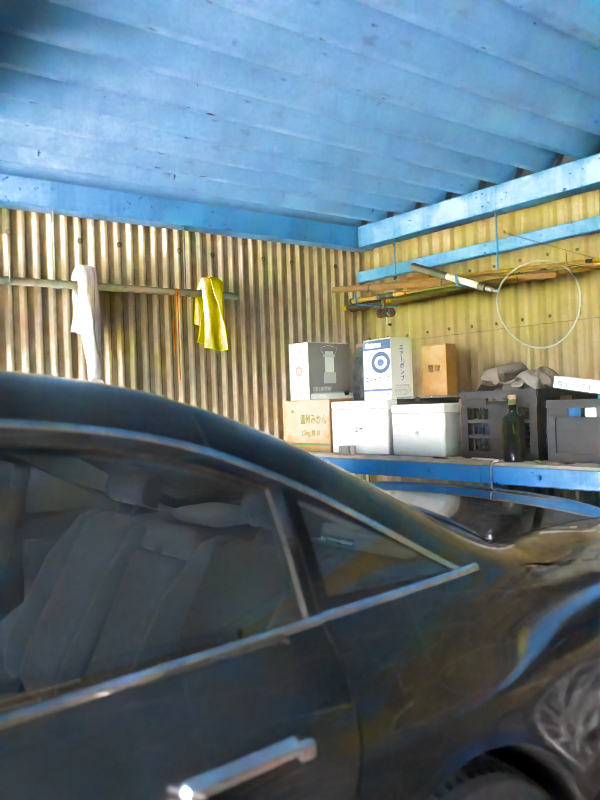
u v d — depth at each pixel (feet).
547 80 8.530
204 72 7.560
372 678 4.173
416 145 10.300
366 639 4.299
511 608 5.061
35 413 3.939
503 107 9.190
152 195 11.787
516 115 9.383
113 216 11.296
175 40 7.226
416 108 8.570
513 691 4.708
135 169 10.787
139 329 11.904
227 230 12.504
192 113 8.945
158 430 4.286
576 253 10.775
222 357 12.805
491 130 9.368
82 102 8.212
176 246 12.301
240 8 6.273
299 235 13.425
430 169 11.462
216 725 3.563
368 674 4.173
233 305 12.926
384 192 12.004
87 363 10.645
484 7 6.812
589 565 5.887
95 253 11.461
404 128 9.301
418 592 4.707
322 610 4.281
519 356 12.039
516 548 5.669
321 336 14.093
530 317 11.842
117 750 3.279
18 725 3.143
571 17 6.675
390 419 11.255
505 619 4.975
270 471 4.521
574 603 5.498
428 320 13.550
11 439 3.755
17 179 10.428
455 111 8.830
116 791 3.187
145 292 11.524
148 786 3.264
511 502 7.463
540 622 5.168
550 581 5.468
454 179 11.852
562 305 11.429
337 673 4.062
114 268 11.675
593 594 5.706
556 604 5.362
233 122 9.291
